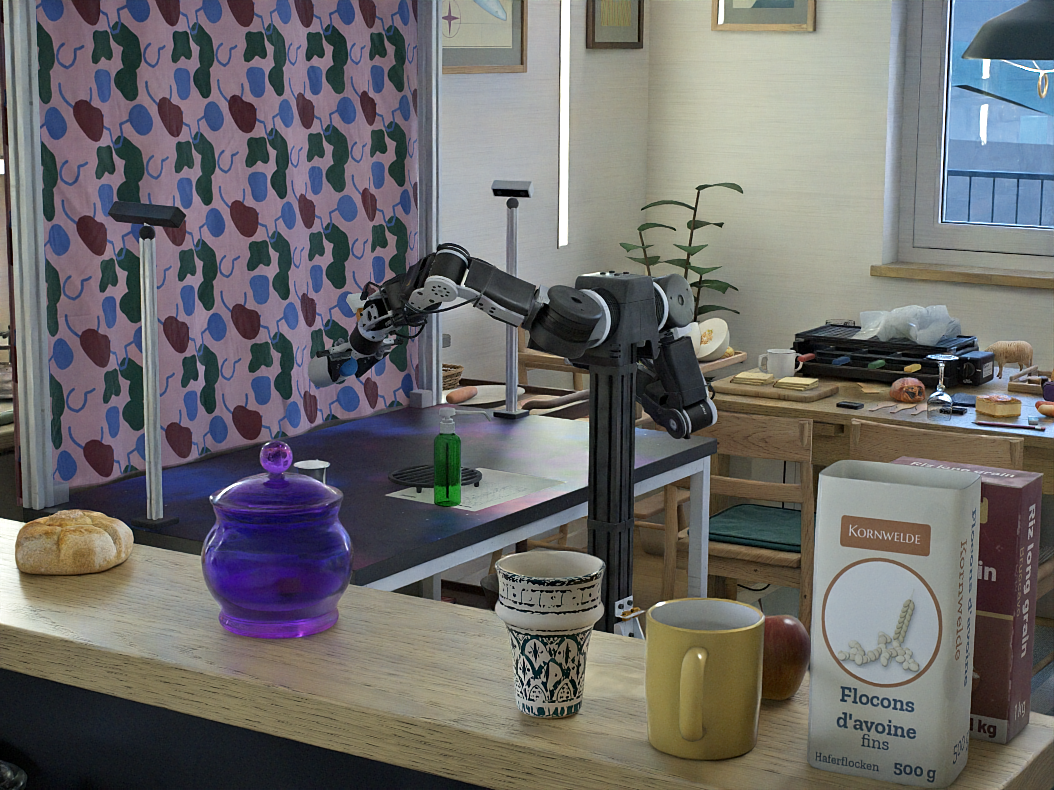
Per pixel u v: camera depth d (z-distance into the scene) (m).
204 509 3.519
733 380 5.115
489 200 5.784
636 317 3.448
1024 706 1.385
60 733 1.834
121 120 3.673
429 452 4.016
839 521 1.278
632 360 3.503
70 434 3.653
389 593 1.724
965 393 5.094
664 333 3.627
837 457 4.878
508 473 3.826
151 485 3.390
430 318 4.487
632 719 1.409
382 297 3.439
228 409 4.014
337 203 4.248
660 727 1.337
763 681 1.438
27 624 1.625
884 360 5.295
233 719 1.501
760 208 6.387
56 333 3.596
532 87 5.923
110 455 3.727
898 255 6.297
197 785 1.749
